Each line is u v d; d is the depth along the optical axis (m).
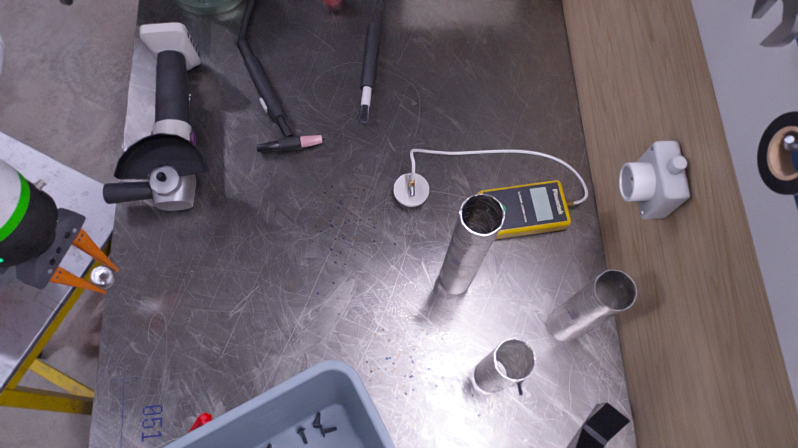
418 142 1.058
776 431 0.579
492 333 0.950
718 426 0.678
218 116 1.067
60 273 0.773
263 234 0.996
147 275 0.968
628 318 0.911
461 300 0.966
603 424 0.884
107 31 2.185
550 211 0.983
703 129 0.685
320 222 1.004
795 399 0.522
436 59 1.116
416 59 1.115
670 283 0.776
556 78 1.108
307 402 0.787
